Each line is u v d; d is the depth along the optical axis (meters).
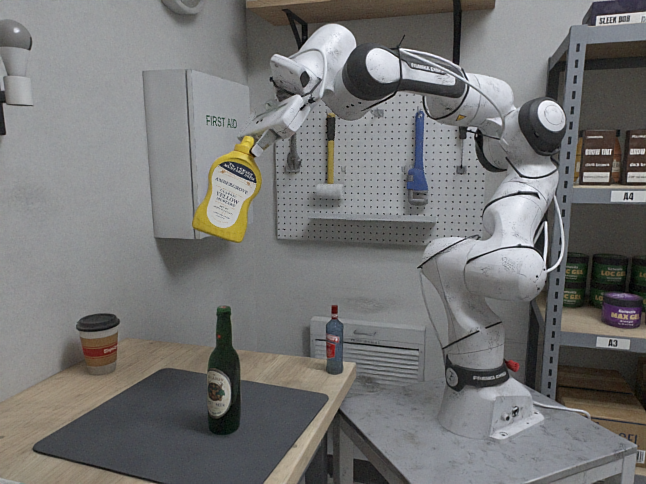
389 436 1.024
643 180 1.394
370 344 2.033
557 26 1.690
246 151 0.907
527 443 1.000
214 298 1.842
